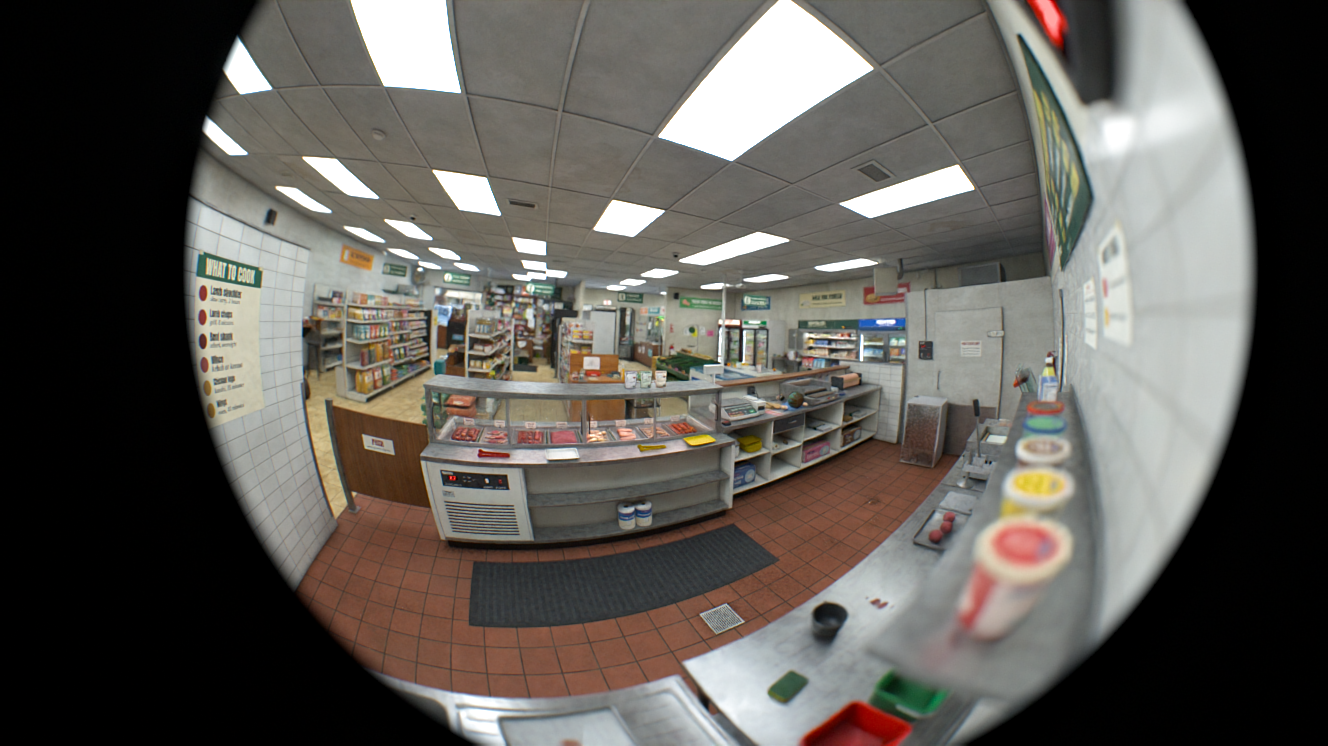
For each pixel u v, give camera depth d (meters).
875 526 1.899
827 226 3.467
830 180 2.304
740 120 1.626
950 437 3.028
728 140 1.839
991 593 0.110
